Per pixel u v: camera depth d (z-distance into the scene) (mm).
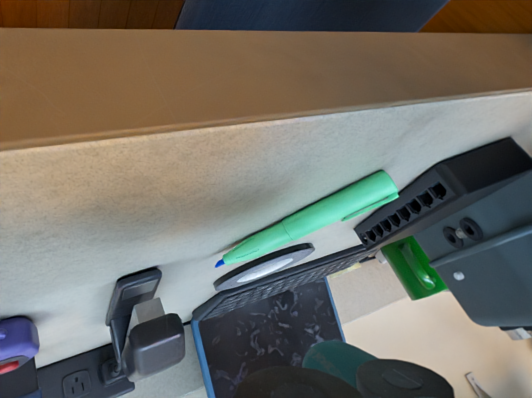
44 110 83
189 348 612
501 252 340
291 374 86
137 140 90
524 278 327
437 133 170
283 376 85
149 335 182
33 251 128
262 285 433
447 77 145
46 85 87
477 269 380
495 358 786
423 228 314
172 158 103
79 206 110
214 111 97
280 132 112
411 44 153
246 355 537
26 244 121
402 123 142
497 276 356
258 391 81
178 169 111
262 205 174
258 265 300
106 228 132
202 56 110
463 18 757
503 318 372
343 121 121
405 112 133
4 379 301
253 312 556
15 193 91
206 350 520
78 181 97
